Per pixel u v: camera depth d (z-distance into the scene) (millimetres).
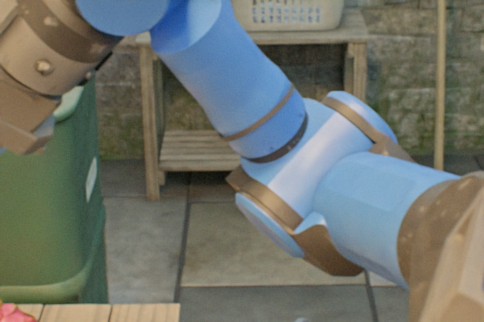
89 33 784
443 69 3843
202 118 4319
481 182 643
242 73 836
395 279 777
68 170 1710
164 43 828
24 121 861
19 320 1437
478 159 4316
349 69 4166
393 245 743
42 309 1616
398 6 4144
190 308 3273
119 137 4348
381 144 871
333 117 889
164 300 3314
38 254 1734
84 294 1824
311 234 856
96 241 1922
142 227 3786
